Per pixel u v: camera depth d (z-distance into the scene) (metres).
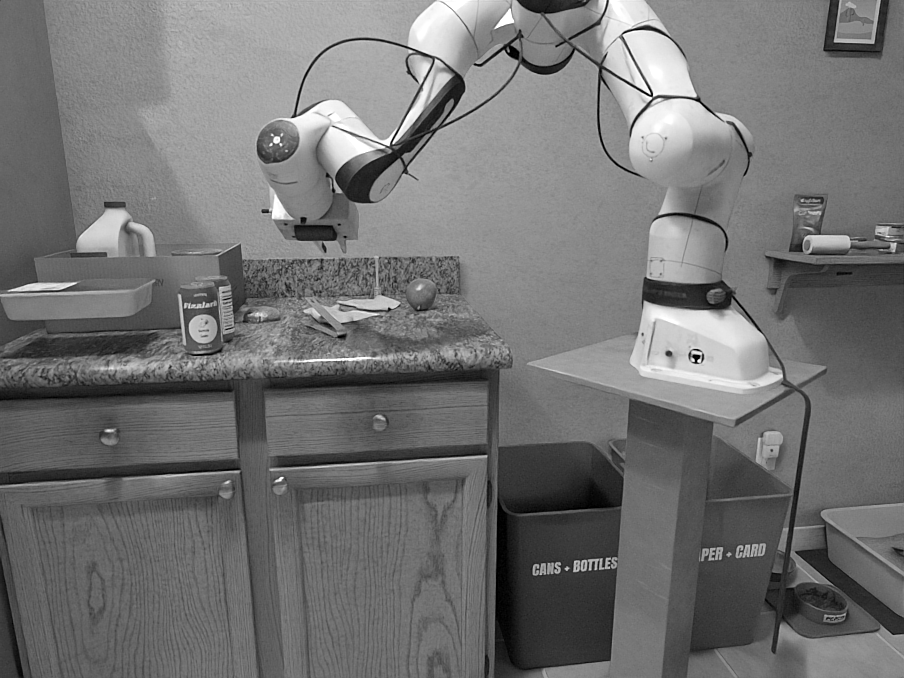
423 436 1.128
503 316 1.756
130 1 1.447
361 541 1.169
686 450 0.957
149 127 1.514
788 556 0.890
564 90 1.636
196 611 1.154
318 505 1.140
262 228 1.607
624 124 1.680
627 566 1.063
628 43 0.905
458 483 1.170
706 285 0.903
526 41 0.988
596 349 1.085
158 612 1.143
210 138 1.540
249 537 1.148
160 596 1.137
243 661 1.182
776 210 1.801
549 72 1.057
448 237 1.682
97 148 1.508
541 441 1.865
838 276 1.860
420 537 1.185
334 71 1.545
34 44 1.344
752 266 1.831
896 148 1.810
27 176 1.298
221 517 1.111
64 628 1.124
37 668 1.124
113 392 1.051
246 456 1.111
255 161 1.567
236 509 1.109
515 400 1.821
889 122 1.788
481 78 1.599
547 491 1.844
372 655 1.231
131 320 1.244
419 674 1.257
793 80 1.719
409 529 1.178
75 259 1.199
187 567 1.131
